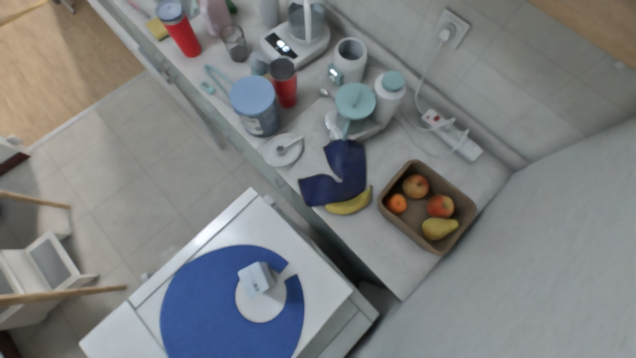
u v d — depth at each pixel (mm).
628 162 476
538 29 610
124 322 531
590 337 291
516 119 800
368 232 848
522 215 636
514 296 437
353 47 966
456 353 440
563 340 312
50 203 1572
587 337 293
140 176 1775
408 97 1004
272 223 596
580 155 642
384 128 947
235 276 557
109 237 1652
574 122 687
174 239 1655
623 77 558
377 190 891
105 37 2123
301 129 956
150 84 1996
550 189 627
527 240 536
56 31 2133
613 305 298
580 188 532
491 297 483
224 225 595
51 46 2087
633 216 373
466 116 915
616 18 384
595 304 316
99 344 518
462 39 758
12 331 1487
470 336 446
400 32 900
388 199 840
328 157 914
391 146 941
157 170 1790
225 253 571
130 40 1207
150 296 547
